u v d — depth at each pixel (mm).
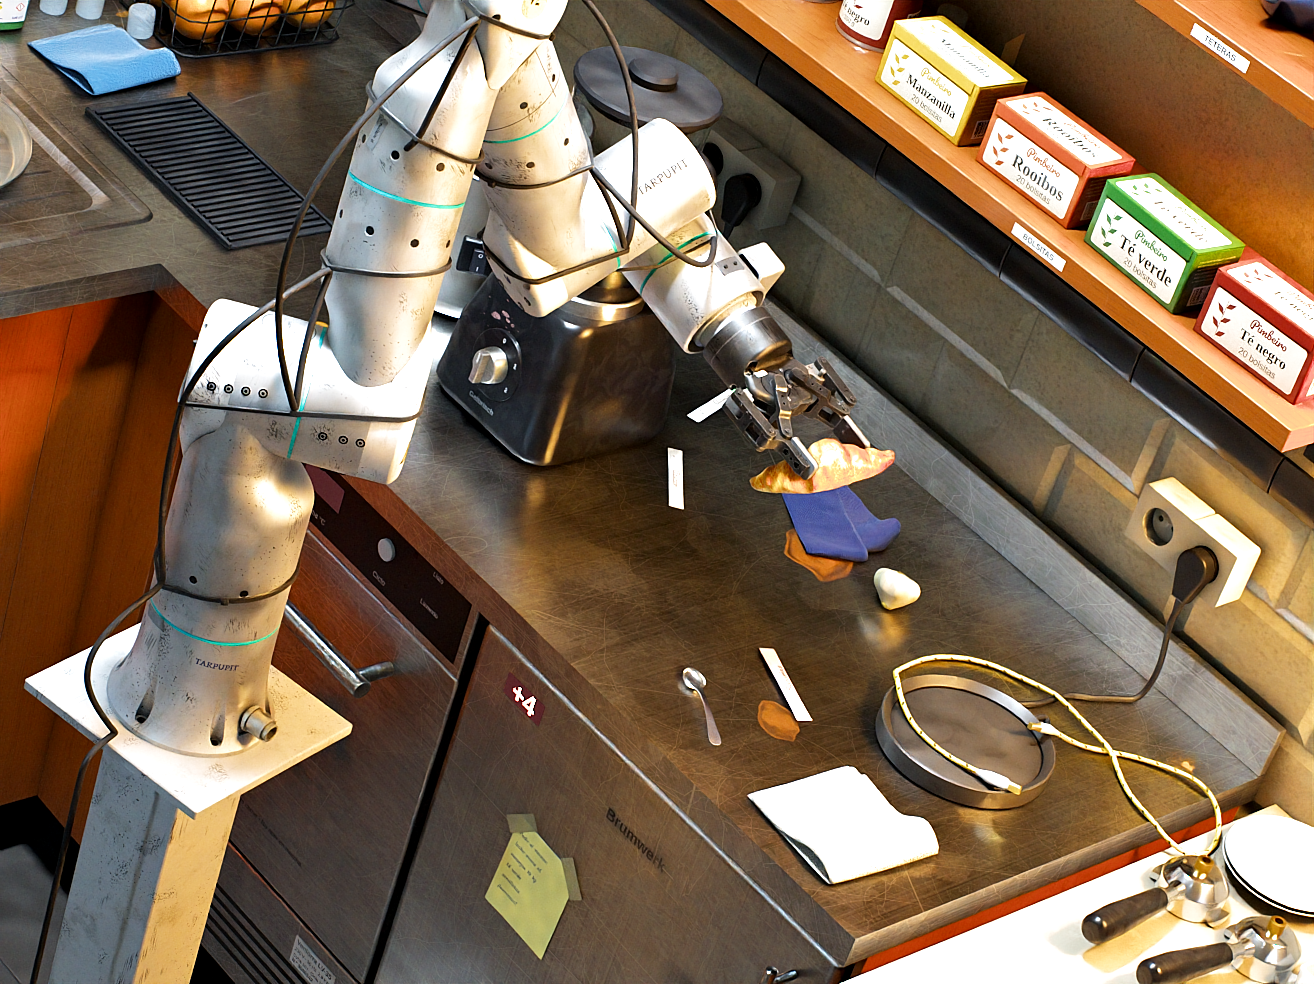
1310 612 3458
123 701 3184
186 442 3047
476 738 3516
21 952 4099
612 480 3630
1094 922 3204
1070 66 3557
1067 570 3658
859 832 3221
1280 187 3388
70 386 3797
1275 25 3163
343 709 3709
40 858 4246
